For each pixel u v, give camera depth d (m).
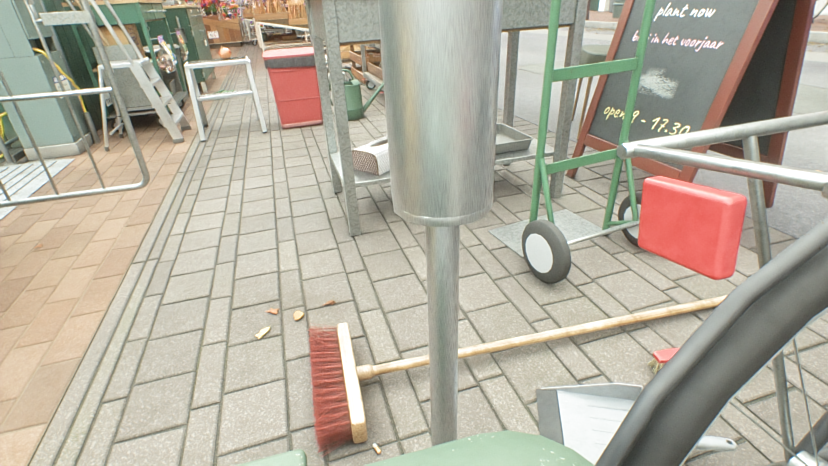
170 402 1.002
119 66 2.727
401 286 1.355
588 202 1.813
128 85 3.097
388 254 1.531
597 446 0.845
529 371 1.028
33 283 1.484
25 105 2.641
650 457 0.304
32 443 0.925
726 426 0.874
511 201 1.860
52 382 1.076
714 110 1.409
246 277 1.454
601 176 2.052
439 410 0.568
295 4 6.745
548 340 1.113
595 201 1.820
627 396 0.933
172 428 0.945
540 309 1.225
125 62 2.792
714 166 0.251
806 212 1.635
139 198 2.115
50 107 2.682
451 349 0.517
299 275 1.446
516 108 3.317
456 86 0.338
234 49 9.331
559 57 5.622
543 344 1.103
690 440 0.300
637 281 1.314
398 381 1.021
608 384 0.928
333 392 0.929
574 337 1.118
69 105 1.667
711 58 1.430
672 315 1.173
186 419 0.961
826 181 0.199
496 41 0.344
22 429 0.961
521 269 1.403
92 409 0.996
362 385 1.023
